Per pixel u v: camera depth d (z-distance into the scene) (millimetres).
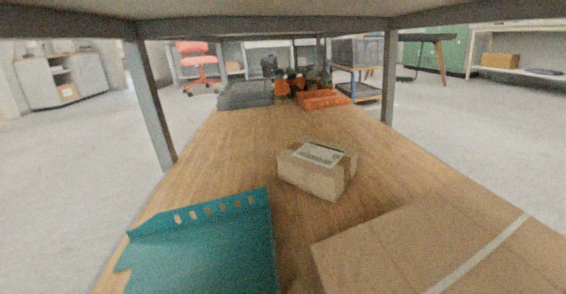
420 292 251
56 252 501
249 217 460
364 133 892
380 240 333
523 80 2539
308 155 577
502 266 271
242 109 1285
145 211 473
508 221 346
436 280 264
